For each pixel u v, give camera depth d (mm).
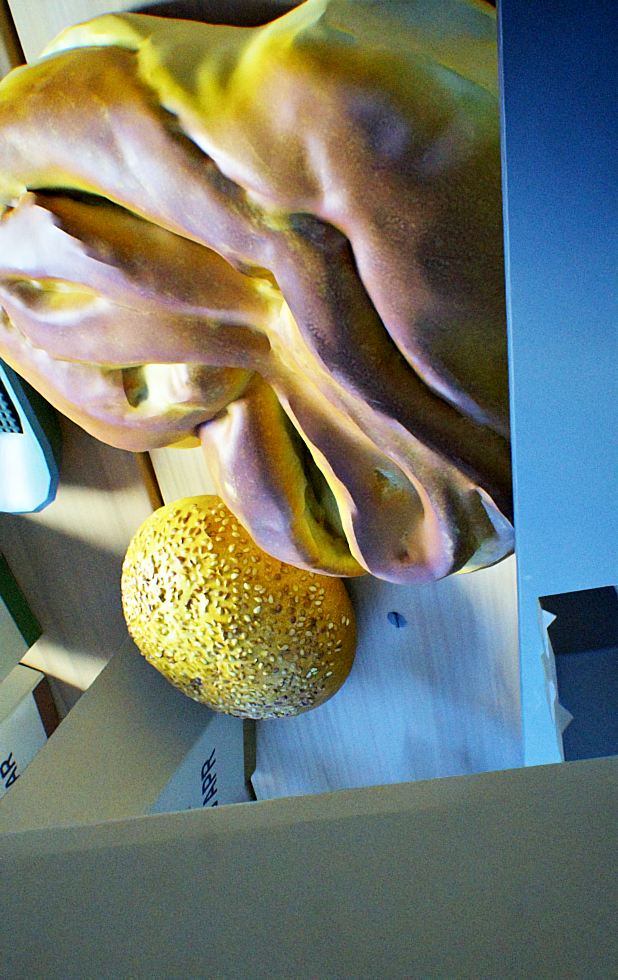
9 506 440
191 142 279
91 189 299
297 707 421
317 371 295
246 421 317
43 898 134
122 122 286
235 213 278
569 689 175
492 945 121
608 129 185
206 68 281
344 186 266
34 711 537
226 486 332
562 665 173
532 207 198
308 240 275
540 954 119
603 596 183
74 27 314
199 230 285
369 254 272
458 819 135
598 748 179
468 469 307
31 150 301
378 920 125
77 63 301
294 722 479
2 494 440
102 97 289
